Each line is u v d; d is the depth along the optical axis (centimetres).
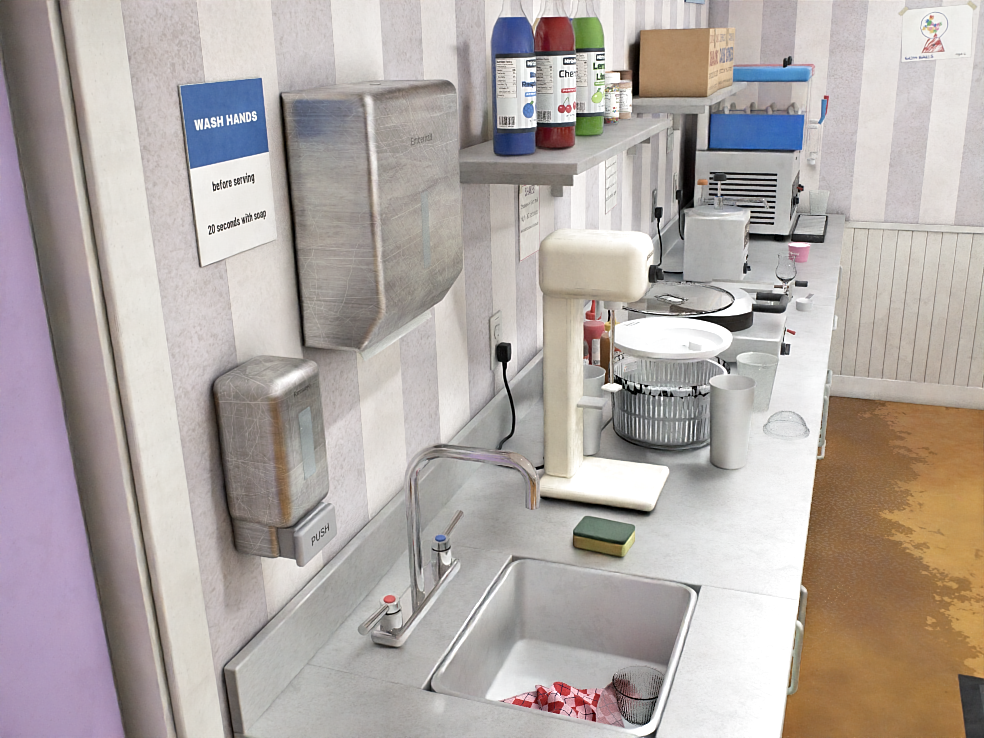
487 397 206.5
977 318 445.2
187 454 111.6
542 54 169.7
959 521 355.6
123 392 99.4
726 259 329.3
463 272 187.0
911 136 431.2
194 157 107.3
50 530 98.9
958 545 339.3
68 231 93.7
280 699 130.8
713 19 444.4
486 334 202.4
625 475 187.5
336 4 133.5
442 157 139.9
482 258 196.2
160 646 109.9
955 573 322.1
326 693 131.8
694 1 399.9
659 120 224.9
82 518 103.1
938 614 300.1
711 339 207.7
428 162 135.5
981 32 408.8
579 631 164.6
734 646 139.4
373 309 127.0
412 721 126.0
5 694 95.0
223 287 115.2
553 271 171.8
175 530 108.3
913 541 343.0
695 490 186.8
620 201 307.9
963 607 303.2
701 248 331.1
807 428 213.8
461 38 175.8
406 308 135.1
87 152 91.4
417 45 158.9
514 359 221.3
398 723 125.7
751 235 411.3
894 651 283.1
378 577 158.1
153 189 102.0
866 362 468.9
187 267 108.5
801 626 162.4
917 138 430.6
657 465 191.4
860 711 258.7
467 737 122.8
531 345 232.6
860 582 318.9
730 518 175.8
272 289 125.1
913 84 424.3
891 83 427.2
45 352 96.2
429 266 139.0
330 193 123.7
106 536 105.4
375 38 145.0
